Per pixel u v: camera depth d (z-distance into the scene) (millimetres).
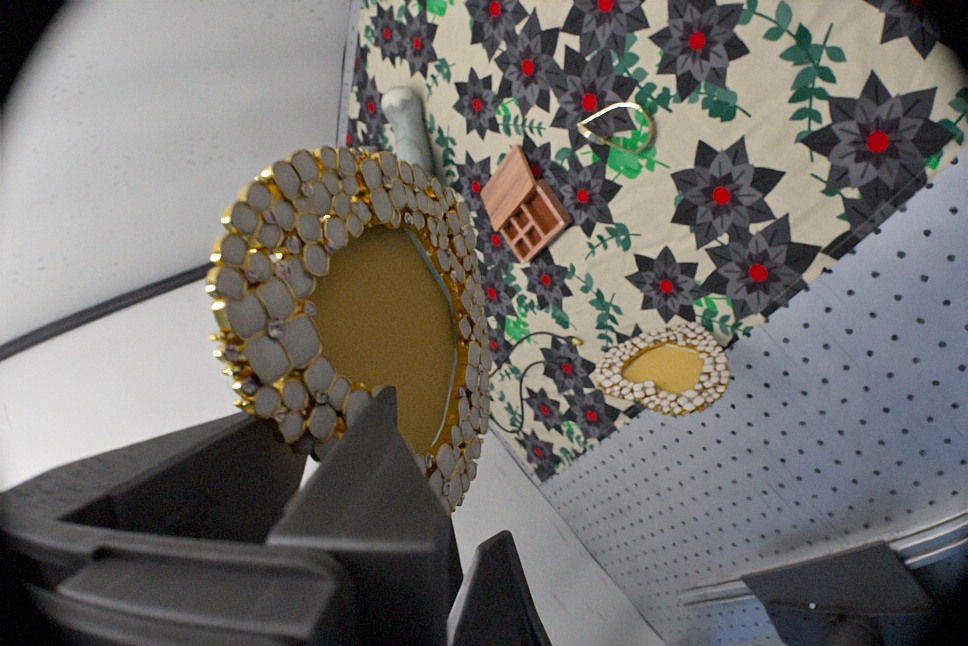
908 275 323
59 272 668
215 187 771
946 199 284
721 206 413
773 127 353
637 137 444
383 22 638
